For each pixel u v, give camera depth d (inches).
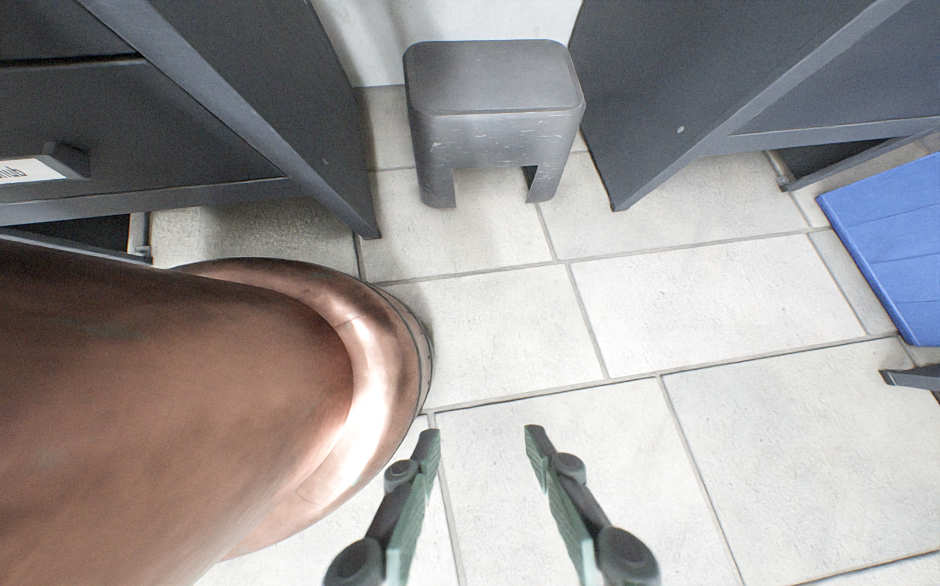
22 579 2.73
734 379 19.01
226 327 6.27
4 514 2.67
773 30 10.08
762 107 11.73
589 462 17.27
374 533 3.00
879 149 17.82
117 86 7.19
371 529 3.19
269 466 6.17
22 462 2.86
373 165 22.36
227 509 5.16
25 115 7.60
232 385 5.51
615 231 21.74
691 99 13.67
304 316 9.93
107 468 3.44
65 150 8.65
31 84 6.85
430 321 19.20
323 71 16.38
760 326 20.14
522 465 17.06
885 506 17.31
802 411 18.64
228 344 5.96
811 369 19.43
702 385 18.81
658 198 22.74
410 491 3.64
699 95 13.24
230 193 12.46
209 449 4.73
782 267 21.51
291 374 7.27
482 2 19.38
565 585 15.55
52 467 3.04
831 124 13.92
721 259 21.47
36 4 5.43
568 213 21.99
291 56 12.24
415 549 3.29
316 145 12.63
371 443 10.30
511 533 16.09
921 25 8.84
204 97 7.77
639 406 18.29
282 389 6.78
